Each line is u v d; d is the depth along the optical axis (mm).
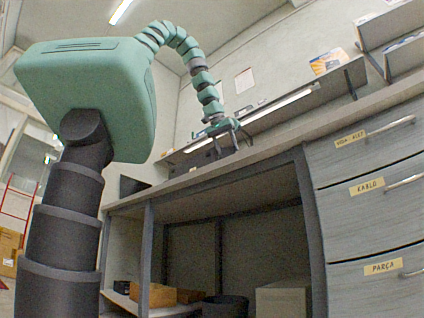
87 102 348
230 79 2040
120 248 1432
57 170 303
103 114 382
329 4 1362
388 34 814
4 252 1143
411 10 599
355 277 295
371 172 366
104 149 392
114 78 302
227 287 1162
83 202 303
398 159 314
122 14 2014
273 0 1840
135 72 310
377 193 331
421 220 233
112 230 1446
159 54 2601
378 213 314
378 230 301
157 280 1544
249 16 2067
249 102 1705
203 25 2212
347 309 271
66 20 1941
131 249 1499
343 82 988
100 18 2018
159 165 2016
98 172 365
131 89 326
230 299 925
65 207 276
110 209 1358
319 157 473
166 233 1724
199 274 1368
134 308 811
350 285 294
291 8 1743
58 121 396
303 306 429
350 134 426
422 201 244
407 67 704
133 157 547
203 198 1013
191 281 1389
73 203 287
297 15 1639
